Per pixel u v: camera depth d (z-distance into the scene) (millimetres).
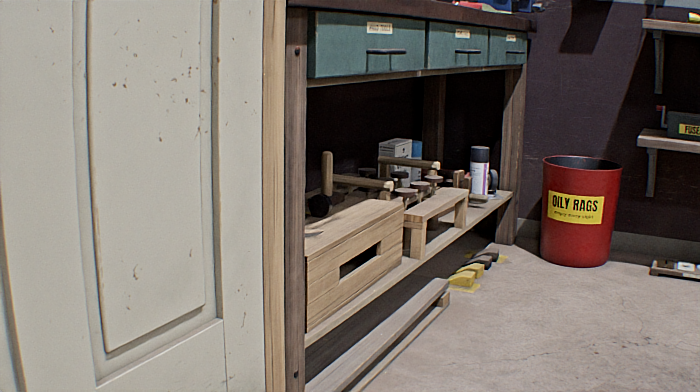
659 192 2561
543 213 2554
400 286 2048
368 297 1580
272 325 1128
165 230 875
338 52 1266
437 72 1788
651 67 2487
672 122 2263
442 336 1892
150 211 845
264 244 1080
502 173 2703
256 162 1034
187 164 900
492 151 2855
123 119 783
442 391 1582
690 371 1627
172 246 891
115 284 801
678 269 2343
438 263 2518
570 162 2665
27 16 627
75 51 708
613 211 2459
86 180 749
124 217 804
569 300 2154
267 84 1034
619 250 2675
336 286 1467
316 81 1251
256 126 1022
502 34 2232
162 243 872
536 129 2751
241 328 1046
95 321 783
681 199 2523
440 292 2034
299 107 1201
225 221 981
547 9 2634
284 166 1184
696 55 2394
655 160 2523
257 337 1090
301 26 1172
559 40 2637
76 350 741
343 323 1789
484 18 1990
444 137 2941
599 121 2625
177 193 888
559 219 2465
